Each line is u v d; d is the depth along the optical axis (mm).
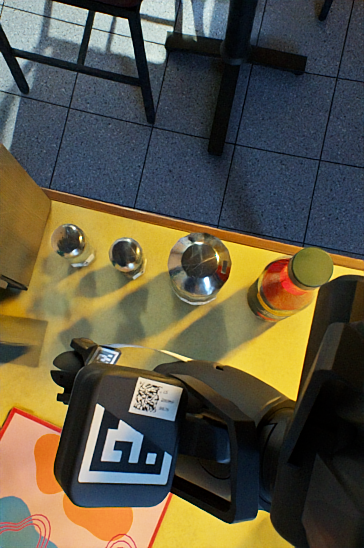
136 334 602
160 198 1418
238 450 188
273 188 1422
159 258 619
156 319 605
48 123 1458
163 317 605
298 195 1418
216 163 1436
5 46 1264
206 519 566
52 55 1494
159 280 614
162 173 1432
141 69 1209
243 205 1414
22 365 593
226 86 1429
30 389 591
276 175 1429
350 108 1462
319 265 406
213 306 608
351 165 1433
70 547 559
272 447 198
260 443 203
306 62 1448
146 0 1523
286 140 1447
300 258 407
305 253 407
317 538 122
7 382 593
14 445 577
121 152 1443
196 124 1457
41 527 563
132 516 564
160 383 199
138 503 194
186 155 1441
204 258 482
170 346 599
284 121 1457
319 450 153
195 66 1488
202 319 605
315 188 1421
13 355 598
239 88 1476
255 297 529
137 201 1417
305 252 408
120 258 534
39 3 1521
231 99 1424
